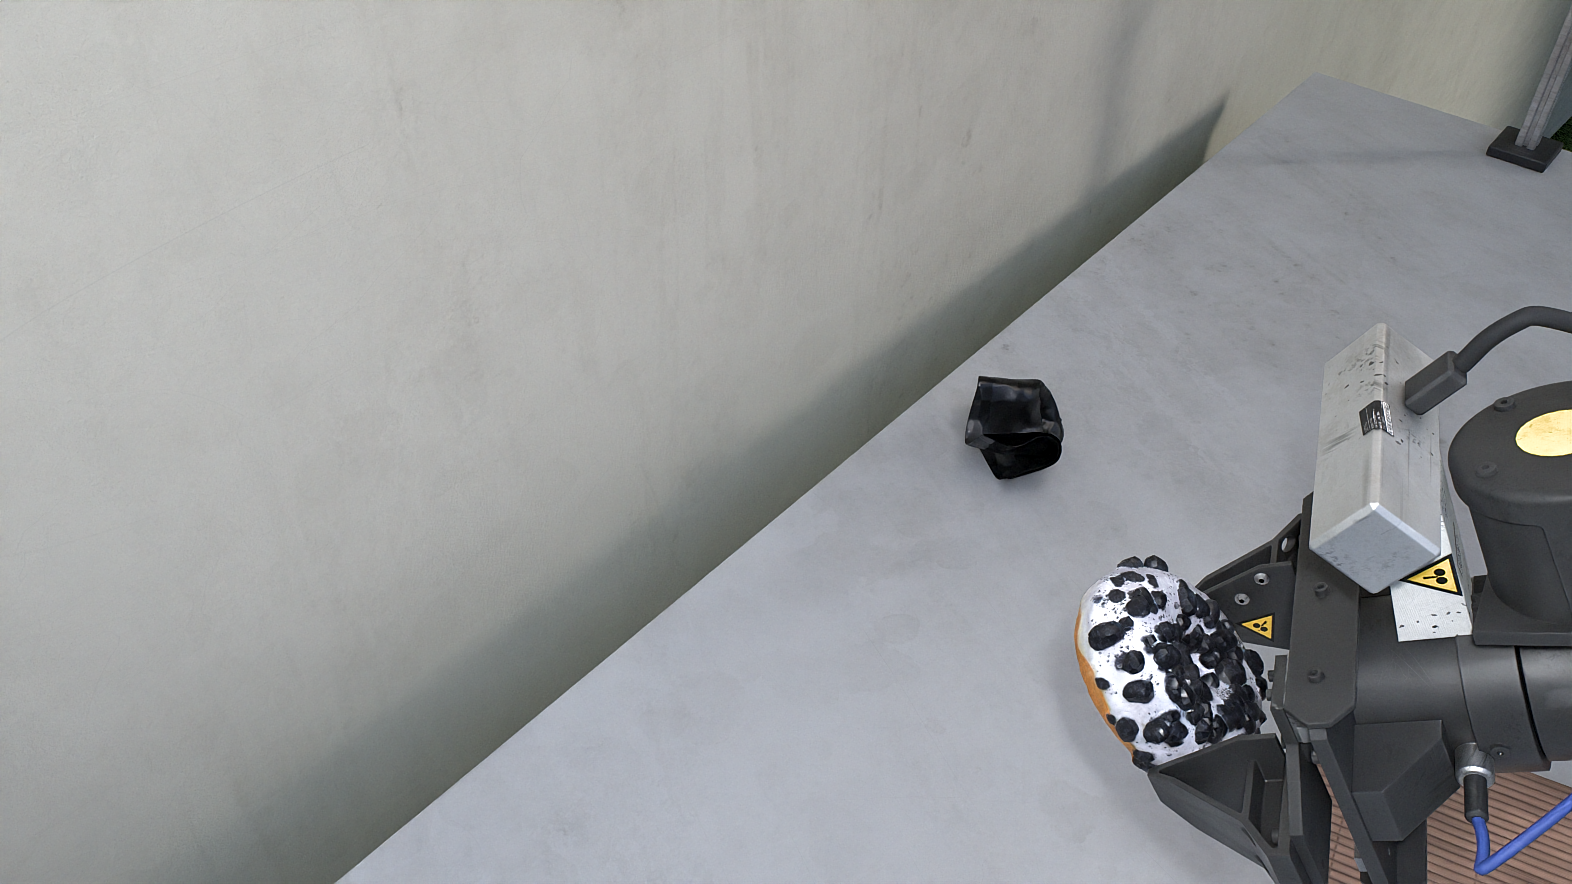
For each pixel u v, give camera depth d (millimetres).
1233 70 1586
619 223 905
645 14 835
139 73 615
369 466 835
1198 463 1075
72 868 803
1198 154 1624
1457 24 2213
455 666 992
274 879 948
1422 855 447
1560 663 404
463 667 1000
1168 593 483
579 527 1028
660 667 918
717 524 1179
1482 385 1150
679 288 986
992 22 1141
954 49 1116
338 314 763
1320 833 427
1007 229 1337
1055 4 1206
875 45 1030
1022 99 1240
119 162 627
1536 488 371
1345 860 806
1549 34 2759
